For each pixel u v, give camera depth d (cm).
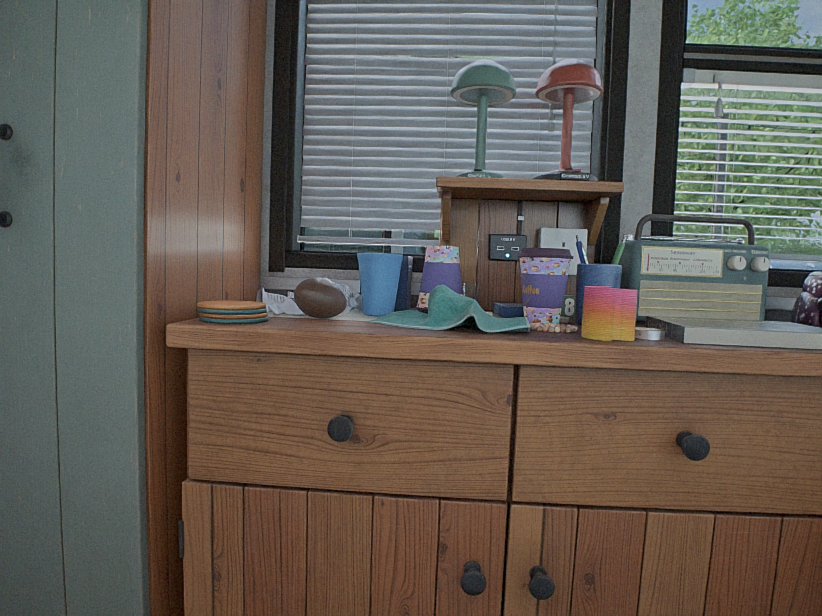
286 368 65.2
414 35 102.9
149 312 65.9
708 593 63.6
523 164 103.1
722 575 63.3
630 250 84.7
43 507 66.3
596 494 63.7
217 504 67.0
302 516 66.3
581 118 101.5
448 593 65.8
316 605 67.1
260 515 66.7
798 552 62.5
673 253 83.4
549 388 63.2
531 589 61.5
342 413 65.1
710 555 63.5
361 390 64.7
